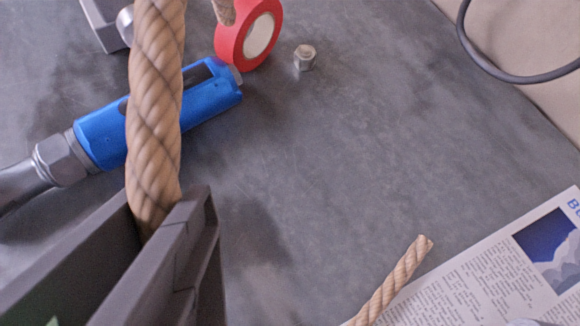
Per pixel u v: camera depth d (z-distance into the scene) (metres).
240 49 0.298
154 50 0.082
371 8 0.376
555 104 0.330
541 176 0.301
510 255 0.271
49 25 0.349
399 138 0.311
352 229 0.276
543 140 0.316
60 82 0.322
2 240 0.262
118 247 0.081
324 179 0.292
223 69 0.281
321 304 0.252
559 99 0.325
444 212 0.284
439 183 0.295
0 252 0.258
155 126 0.081
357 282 0.259
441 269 0.265
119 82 0.324
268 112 0.317
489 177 0.299
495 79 0.342
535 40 0.321
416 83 0.337
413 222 0.280
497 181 0.297
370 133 0.312
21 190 0.250
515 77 0.307
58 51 0.336
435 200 0.288
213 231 0.093
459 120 0.321
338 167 0.297
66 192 0.279
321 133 0.310
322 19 0.366
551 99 0.332
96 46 0.340
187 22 0.358
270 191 0.286
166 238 0.067
